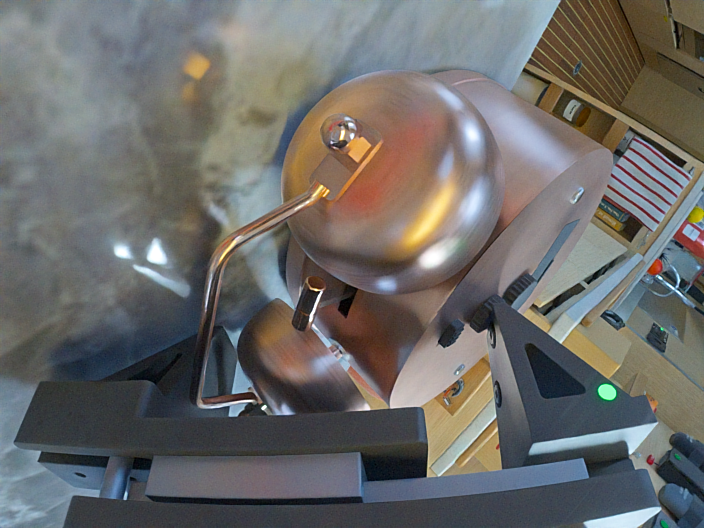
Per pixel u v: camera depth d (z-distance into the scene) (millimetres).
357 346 128
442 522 63
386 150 82
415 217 80
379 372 124
